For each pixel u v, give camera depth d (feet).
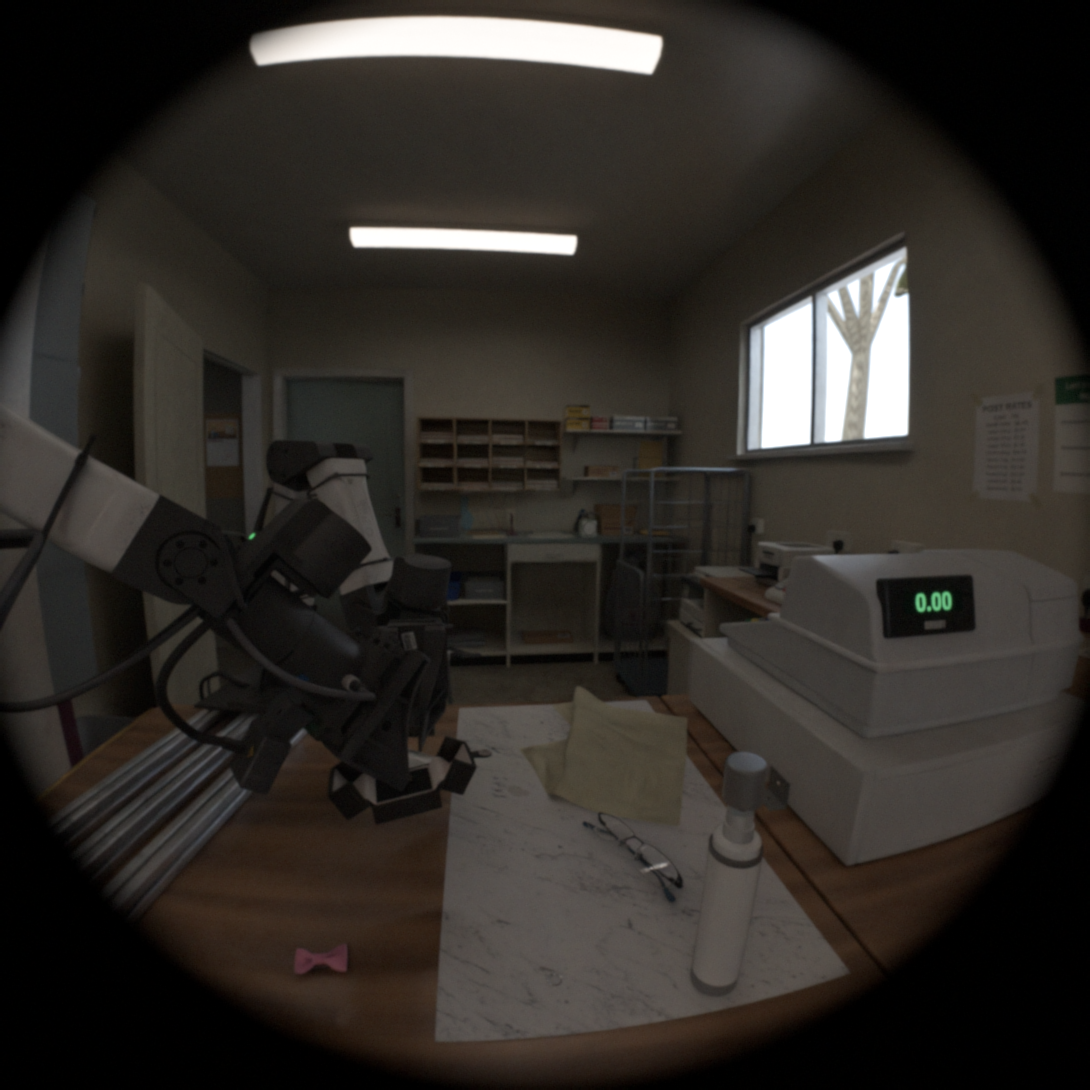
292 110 5.292
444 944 1.216
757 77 4.731
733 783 1.007
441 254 9.754
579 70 4.856
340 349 11.545
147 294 5.386
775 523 7.923
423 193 7.457
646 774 2.050
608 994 1.068
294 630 1.160
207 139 5.592
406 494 12.010
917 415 5.075
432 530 10.710
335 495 2.156
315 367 11.521
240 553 1.176
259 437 11.191
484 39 4.070
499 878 1.472
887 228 5.257
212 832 1.562
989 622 1.601
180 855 1.400
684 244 9.146
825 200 6.305
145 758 1.856
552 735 2.387
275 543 1.128
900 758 1.458
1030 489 3.786
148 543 0.925
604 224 8.486
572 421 11.555
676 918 1.306
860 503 6.013
